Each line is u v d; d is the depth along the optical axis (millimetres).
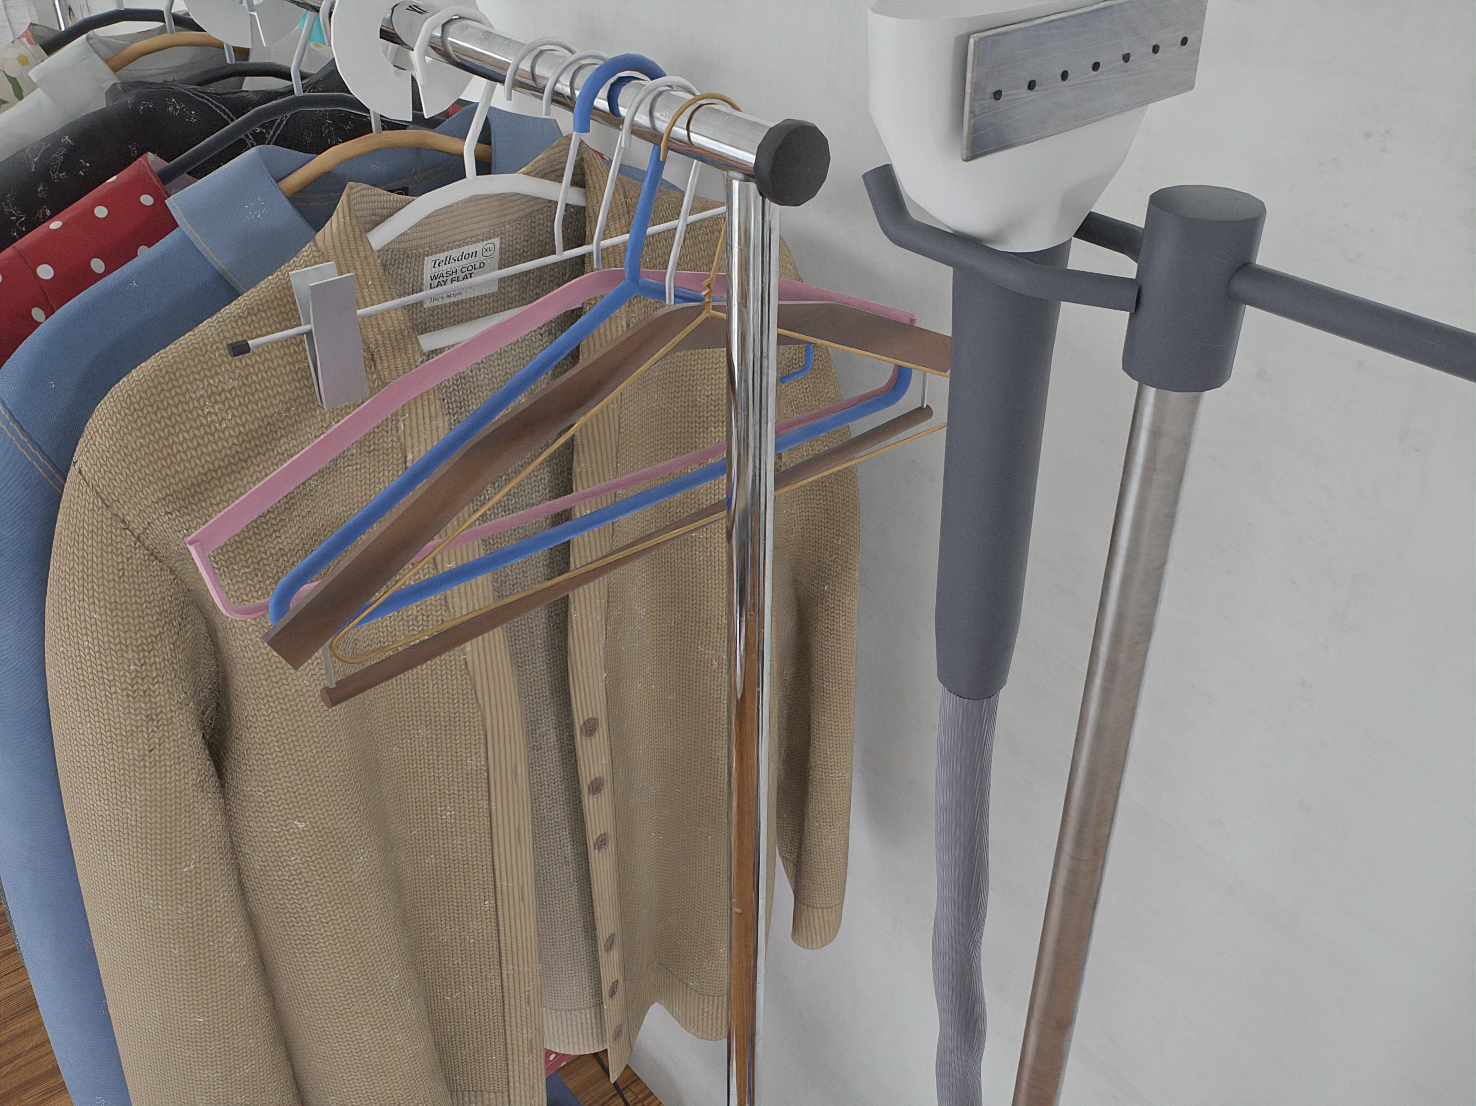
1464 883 844
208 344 695
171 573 726
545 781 1022
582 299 691
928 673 1183
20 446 756
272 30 926
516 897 971
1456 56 685
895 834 1307
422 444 770
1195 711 963
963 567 535
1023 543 532
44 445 759
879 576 1189
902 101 406
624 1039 1155
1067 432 966
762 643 690
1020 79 405
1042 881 1160
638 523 933
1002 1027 1279
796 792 1251
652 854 1124
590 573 682
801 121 542
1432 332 369
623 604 947
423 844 939
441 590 667
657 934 1178
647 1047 1996
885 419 1112
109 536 693
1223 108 791
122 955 837
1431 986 889
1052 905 568
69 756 770
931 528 1114
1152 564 470
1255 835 960
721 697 1018
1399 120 717
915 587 1156
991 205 434
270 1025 895
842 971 1477
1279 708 906
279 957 865
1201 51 789
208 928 817
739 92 1114
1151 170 841
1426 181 717
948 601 550
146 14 1125
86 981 920
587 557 890
